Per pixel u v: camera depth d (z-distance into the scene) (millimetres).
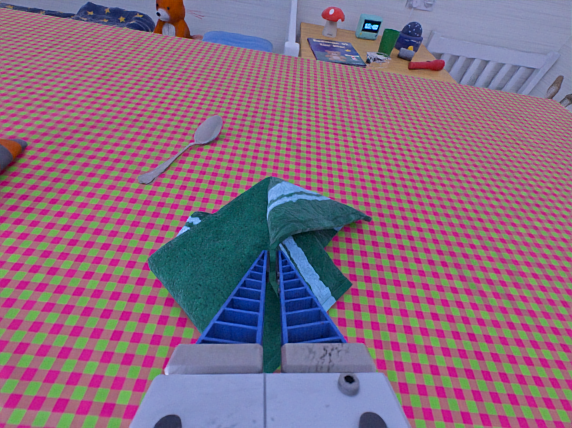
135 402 171
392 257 271
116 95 401
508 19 1429
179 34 1292
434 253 281
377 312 231
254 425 60
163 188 292
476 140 453
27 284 209
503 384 206
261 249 230
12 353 179
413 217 313
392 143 412
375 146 401
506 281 270
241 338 105
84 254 231
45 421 160
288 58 585
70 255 229
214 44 583
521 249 301
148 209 271
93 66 450
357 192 328
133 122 363
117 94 403
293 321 115
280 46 1579
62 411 164
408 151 403
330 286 228
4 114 339
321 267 232
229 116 403
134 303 210
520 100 599
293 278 156
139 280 223
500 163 415
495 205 346
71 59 456
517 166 415
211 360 83
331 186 330
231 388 68
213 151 345
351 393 66
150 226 258
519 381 209
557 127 529
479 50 1500
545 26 1444
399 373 202
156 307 210
